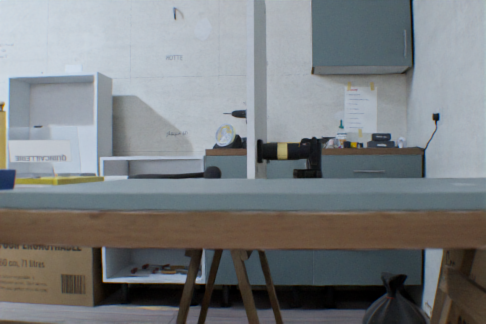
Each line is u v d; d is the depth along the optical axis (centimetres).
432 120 324.9
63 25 424.9
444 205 62.3
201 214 63.1
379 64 372.8
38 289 360.6
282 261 349.3
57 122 409.9
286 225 62.4
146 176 220.9
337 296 388.8
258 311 351.0
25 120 405.4
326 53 375.3
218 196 64.1
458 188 70.7
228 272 351.6
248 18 152.3
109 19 422.2
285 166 349.5
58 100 409.9
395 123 406.4
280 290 410.0
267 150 161.1
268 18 413.5
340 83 409.5
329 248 62.0
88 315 337.1
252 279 350.5
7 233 64.7
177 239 63.2
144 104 419.7
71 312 342.9
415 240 61.3
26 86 406.4
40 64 426.0
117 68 421.4
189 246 63.1
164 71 418.8
